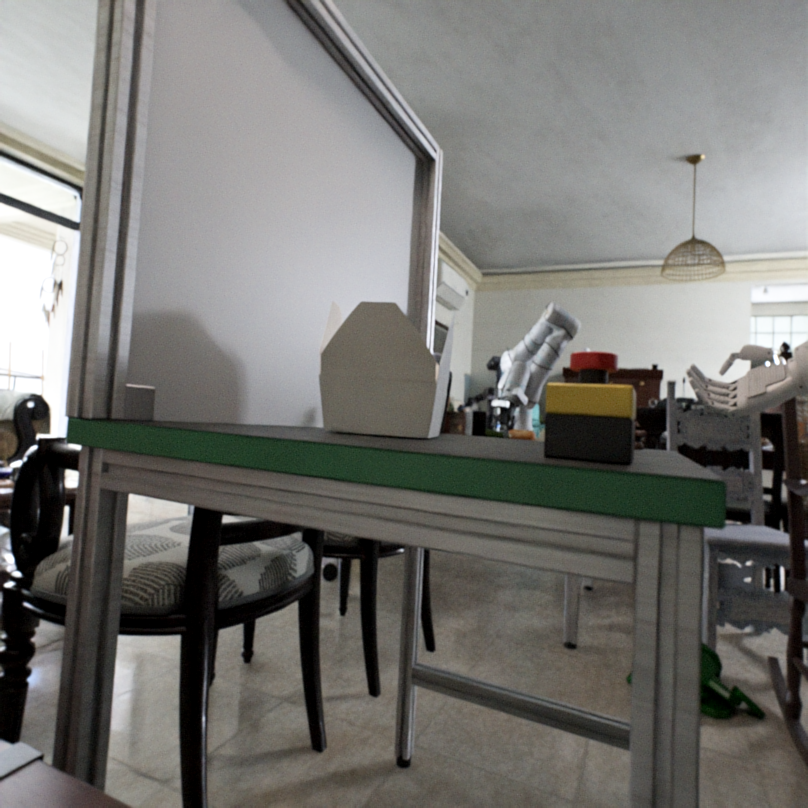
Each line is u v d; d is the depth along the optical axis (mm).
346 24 978
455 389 6138
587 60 2767
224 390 781
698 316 5618
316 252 981
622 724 1123
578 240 5347
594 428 421
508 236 5379
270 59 851
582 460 425
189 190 712
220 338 771
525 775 1311
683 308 5682
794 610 1614
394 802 1185
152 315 665
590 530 346
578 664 1968
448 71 2930
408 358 682
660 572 334
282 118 882
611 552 347
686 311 5668
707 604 2063
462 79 2989
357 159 1102
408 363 683
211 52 740
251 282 826
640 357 5827
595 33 2579
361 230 1125
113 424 538
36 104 3562
